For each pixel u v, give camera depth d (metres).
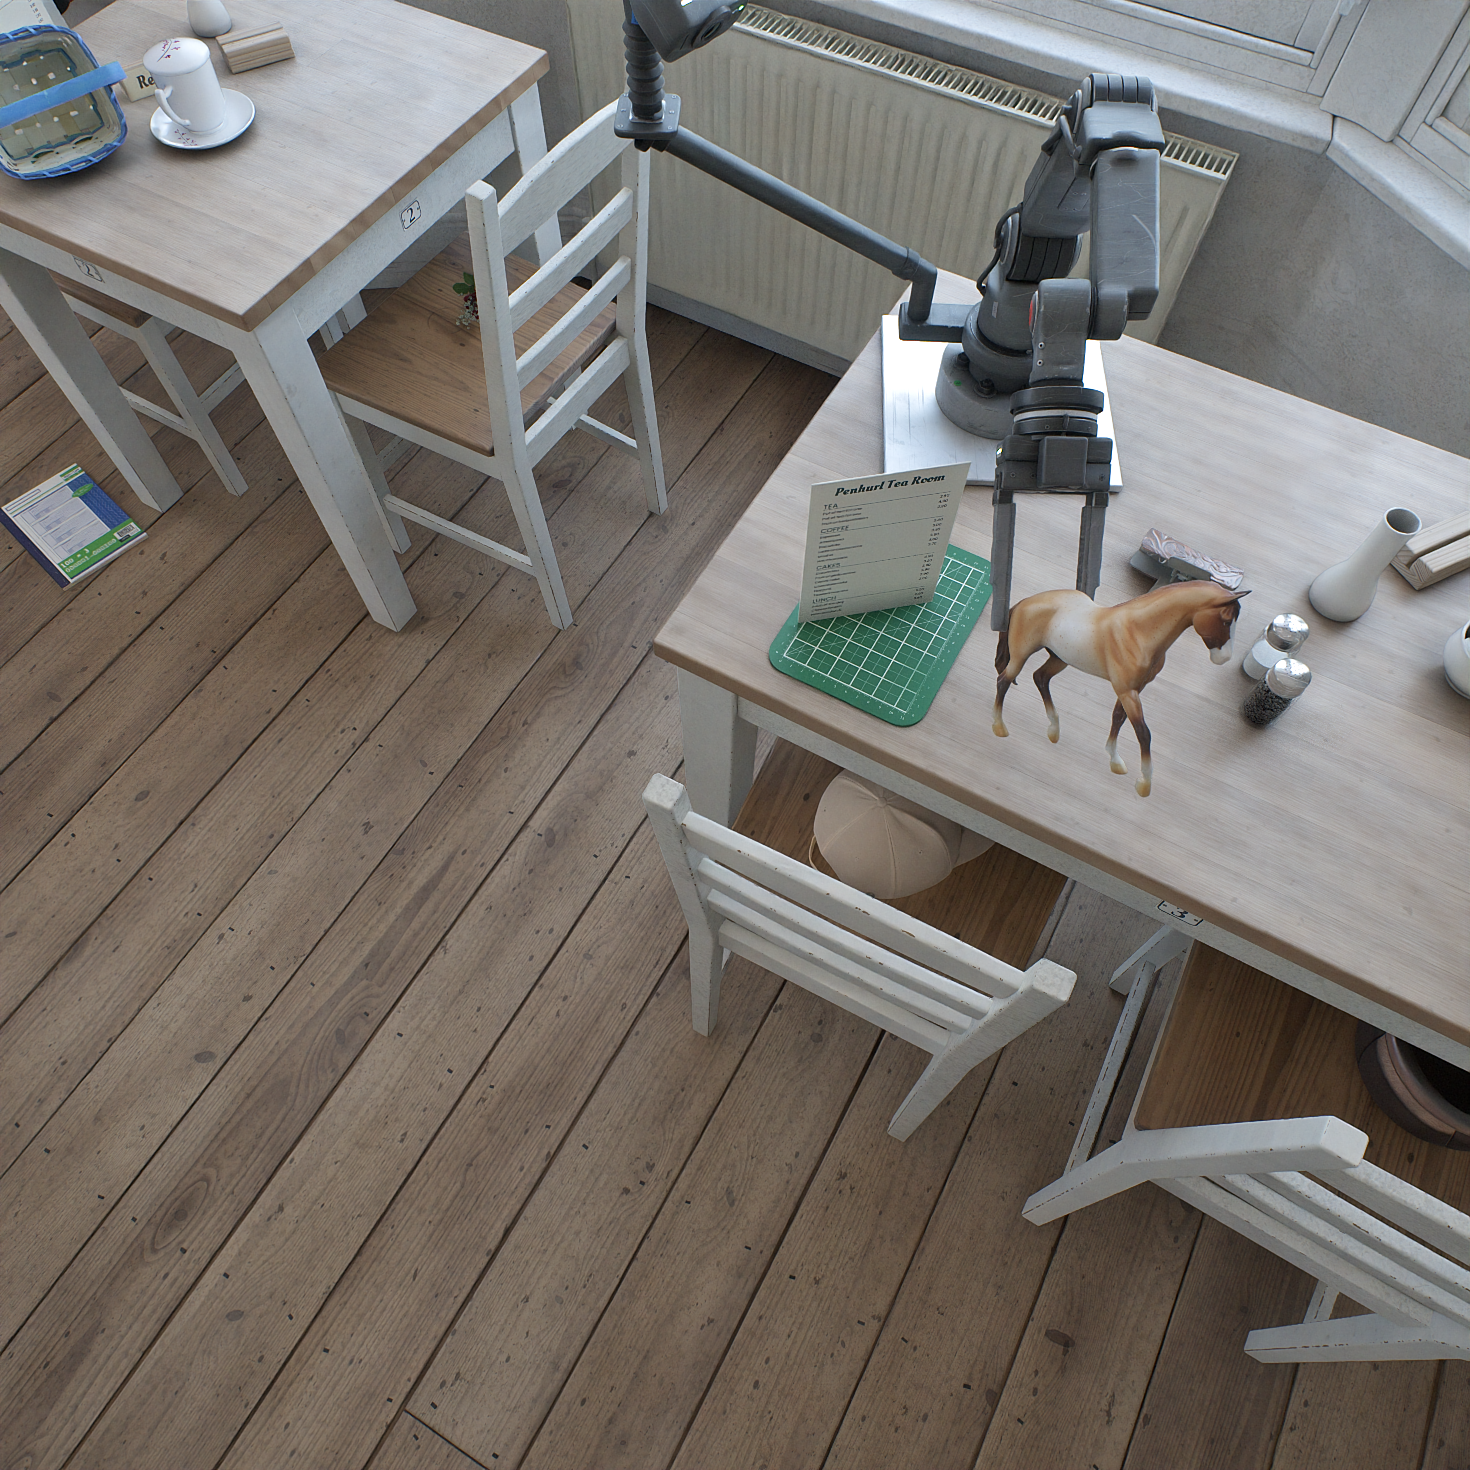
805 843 1.316
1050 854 1.087
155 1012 1.665
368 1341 1.450
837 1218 1.529
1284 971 1.037
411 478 2.201
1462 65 1.347
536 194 1.315
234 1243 1.508
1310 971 1.013
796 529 1.178
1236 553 1.166
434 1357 1.449
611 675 1.972
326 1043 1.644
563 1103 1.603
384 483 1.950
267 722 1.920
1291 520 1.189
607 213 1.500
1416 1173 1.135
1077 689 1.080
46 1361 1.435
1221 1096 1.173
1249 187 1.640
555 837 1.813
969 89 1.655
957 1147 1.577
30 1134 1.576
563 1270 1.494
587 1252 1.505
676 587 2.070
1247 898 0.972
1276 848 0.996
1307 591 1.141
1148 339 1.798
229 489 2.162
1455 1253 0.778
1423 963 0.944
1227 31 1.499
